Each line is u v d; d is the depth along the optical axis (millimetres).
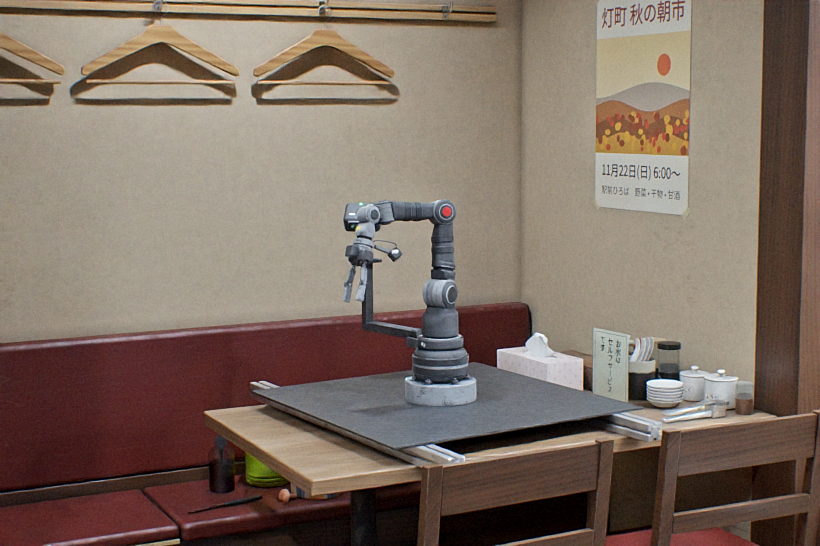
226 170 3713
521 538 3762
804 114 3004
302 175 3818
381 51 3888
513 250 4164
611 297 3749
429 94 3974
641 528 3177
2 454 3437
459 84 4016
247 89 3716
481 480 2461
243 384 3717
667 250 3505
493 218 4119
